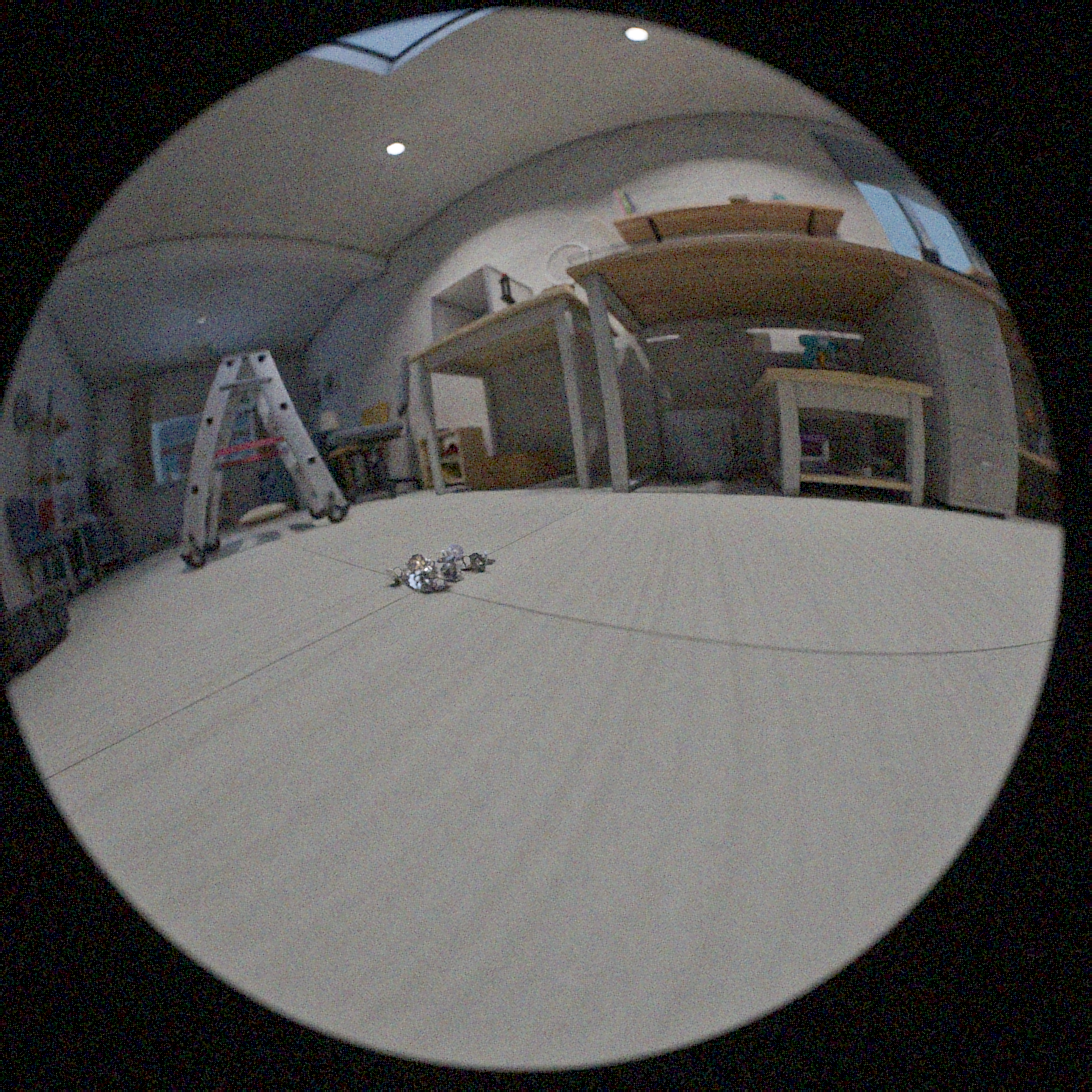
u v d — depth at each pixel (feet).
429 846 0.273
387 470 8.381
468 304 4.802
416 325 6.622
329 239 4.650
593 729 0.479
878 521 1.112
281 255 3.957
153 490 6.499
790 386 1.762
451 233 5.098
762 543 1.175
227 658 0.712
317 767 0.390
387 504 4.886
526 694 0.595
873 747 0.201
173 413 6.689
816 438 1.956
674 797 0.309
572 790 0.362
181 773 0.239
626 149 2.321
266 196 1.985
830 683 0.383
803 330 2.574
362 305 7.668
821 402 1.647
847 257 0.808
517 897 0.198
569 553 1.424
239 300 5.179
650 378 3.982
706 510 1.889
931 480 1.131
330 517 3.512
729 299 2.469
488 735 0.494
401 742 0.477
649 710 0.495
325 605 1.131
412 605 1.075
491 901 0.192
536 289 4.712
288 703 0.554
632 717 0.488
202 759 0.306
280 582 1.491
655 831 0.264
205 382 7.653
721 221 2.319
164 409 6.230
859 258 0.712
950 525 0.696
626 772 0.376
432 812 0.333
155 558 4.471
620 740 0.443
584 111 1.612
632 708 0.510
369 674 0.688
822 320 2.135
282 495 8.068
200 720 0.414
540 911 0.175
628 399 4.608
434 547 1.823
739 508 1.837
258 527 5.675
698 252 1.674
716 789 0.297
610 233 2.856
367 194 3.476
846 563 0.801
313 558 1.955
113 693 0.318
